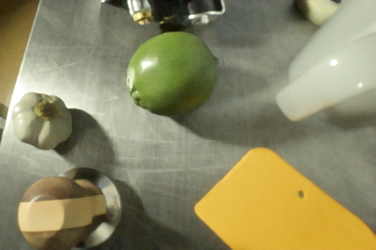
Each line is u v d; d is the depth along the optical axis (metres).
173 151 0.202
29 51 0.266
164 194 0.188
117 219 0.175
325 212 0.164
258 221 0.168
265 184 0.178
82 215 0.118
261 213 0.170
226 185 0.182
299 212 0.166
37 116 0.195
